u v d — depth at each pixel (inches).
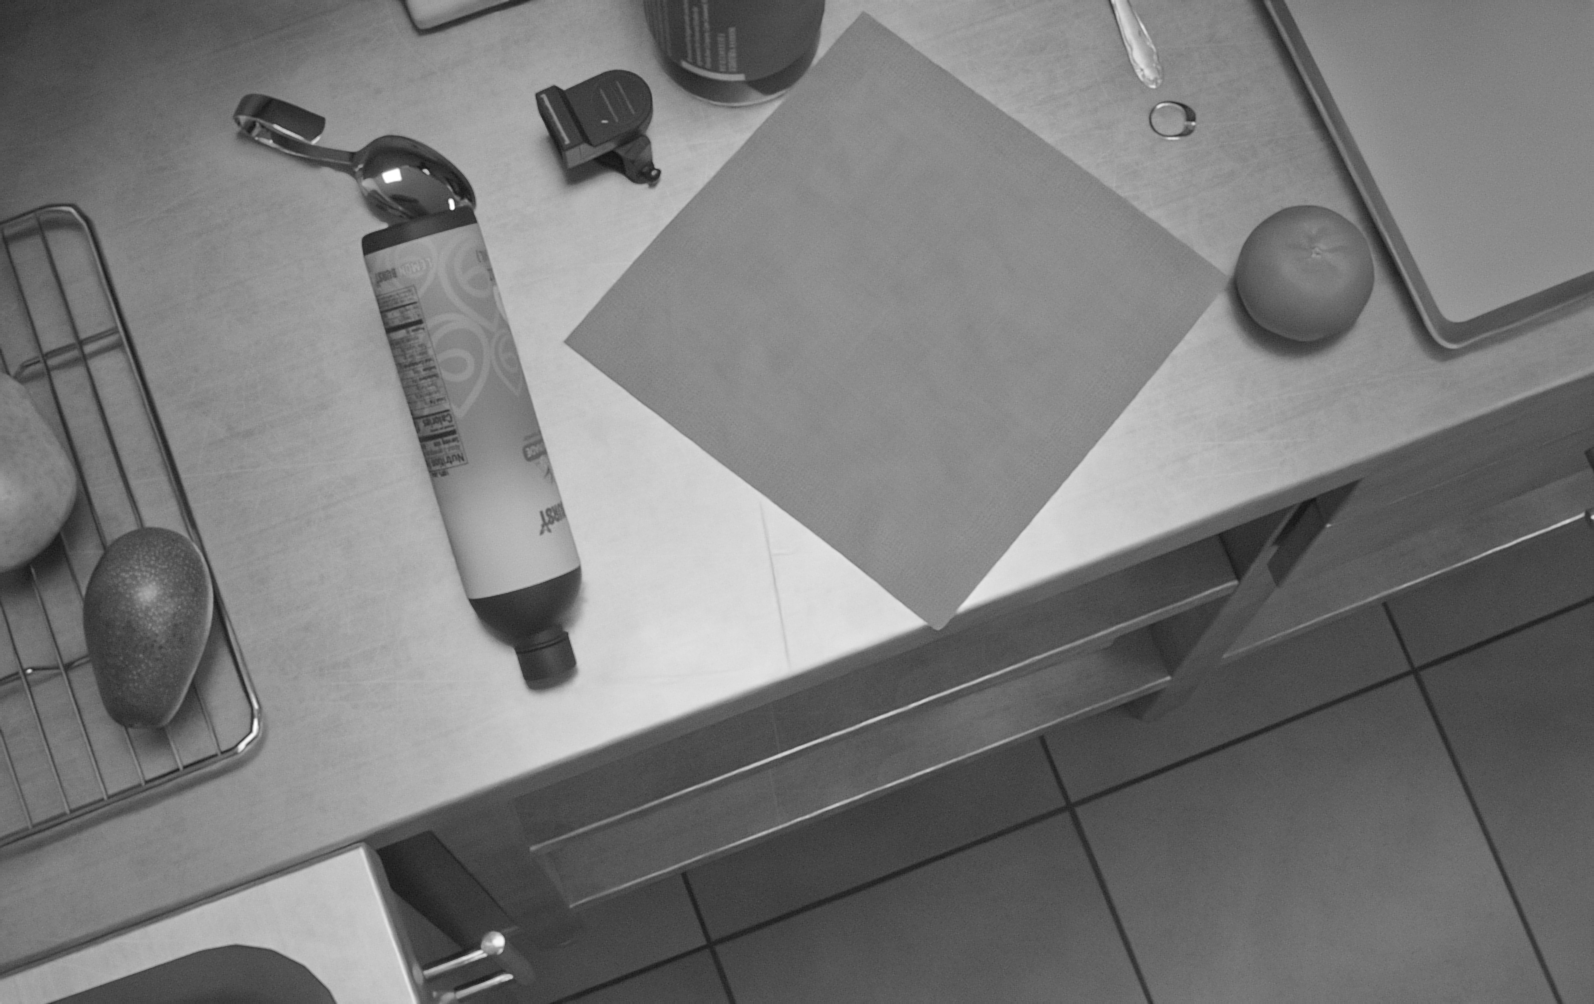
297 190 48.25
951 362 47.49
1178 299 47.89
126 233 47.98
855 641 46.11
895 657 61.53
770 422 47.11
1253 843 80.03
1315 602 74.01
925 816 80.11
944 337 47.61
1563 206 48.41
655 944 78.92
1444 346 47.78
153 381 47.20
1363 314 47.92
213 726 45.51
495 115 48.72
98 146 48.44
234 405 47.10
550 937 75.37
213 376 47.25
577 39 49.16
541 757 45.46
